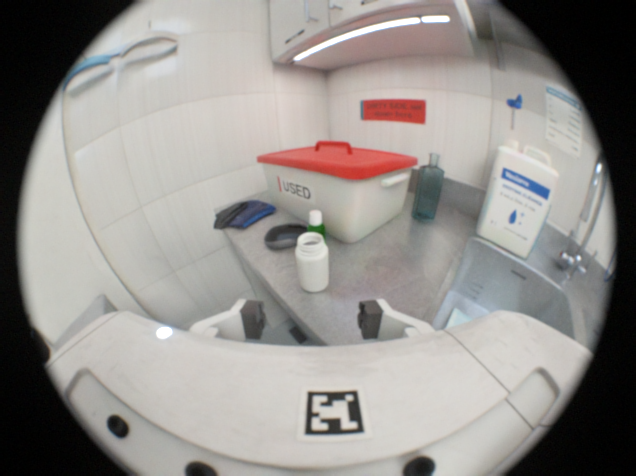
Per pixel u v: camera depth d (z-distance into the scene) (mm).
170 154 429
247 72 449
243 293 890
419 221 447
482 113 299
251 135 596
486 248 346
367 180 302
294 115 667
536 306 221
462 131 385
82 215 239
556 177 131
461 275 428
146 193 419
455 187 483
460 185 466
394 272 300
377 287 276
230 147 566
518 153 204
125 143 295
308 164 330
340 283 290
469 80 266
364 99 592
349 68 549
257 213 508
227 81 426
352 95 622
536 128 168
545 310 190
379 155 410
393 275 295
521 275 265
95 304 212
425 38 215
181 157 461
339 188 315
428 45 246
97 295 401
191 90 366
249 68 443
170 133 396
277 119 630
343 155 401
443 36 172
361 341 203
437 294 247
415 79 401
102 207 304
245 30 327
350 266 322
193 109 408
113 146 265
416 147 545
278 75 525
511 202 264
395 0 107
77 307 292
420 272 293
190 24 190
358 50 383
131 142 310
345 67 557
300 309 251
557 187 174
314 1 198
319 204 385
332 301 261
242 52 386
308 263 241
